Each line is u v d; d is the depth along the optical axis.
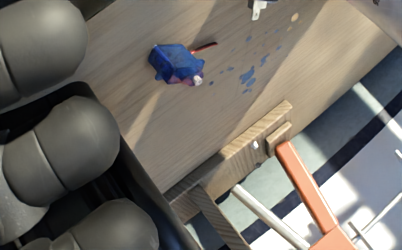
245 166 0.462
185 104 0.287
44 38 0.060
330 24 0.341
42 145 0.073
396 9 0.179
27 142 0.073
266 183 0.565
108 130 0.080
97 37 0.181
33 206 0.075
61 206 0.151
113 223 0.078
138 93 0.239
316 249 0.383
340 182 0.541
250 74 0.315
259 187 0.565
